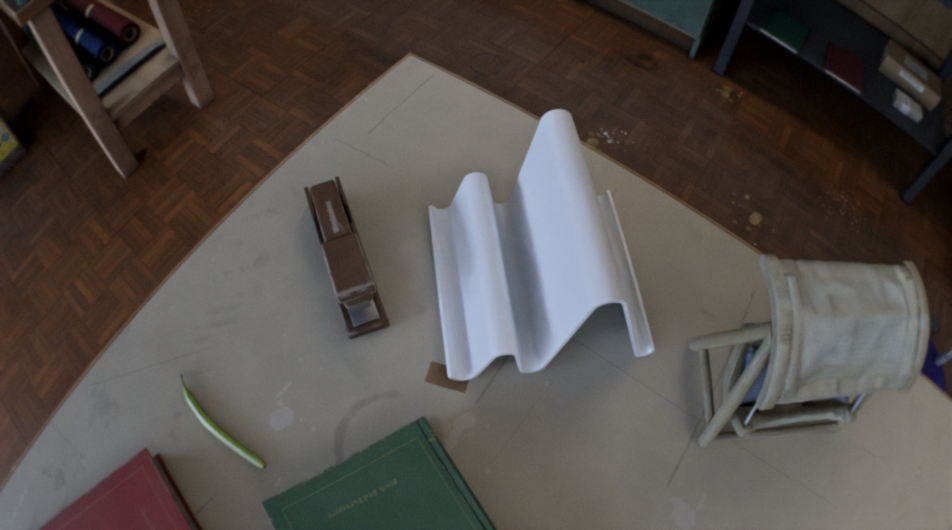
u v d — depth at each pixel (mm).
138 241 1403
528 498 426
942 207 1561
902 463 427
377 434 449
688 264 531
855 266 351
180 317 491
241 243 530
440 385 470
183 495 412
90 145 1578
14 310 1283
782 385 334
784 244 1449
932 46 1543
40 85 1728
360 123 605
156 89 1440
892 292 342
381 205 554
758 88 1759
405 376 473
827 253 1440
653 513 419
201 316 492
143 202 1466
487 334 440
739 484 429
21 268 1350
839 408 411
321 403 459
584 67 1747
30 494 392
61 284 1331
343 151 585
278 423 449
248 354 477
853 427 449
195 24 1869
